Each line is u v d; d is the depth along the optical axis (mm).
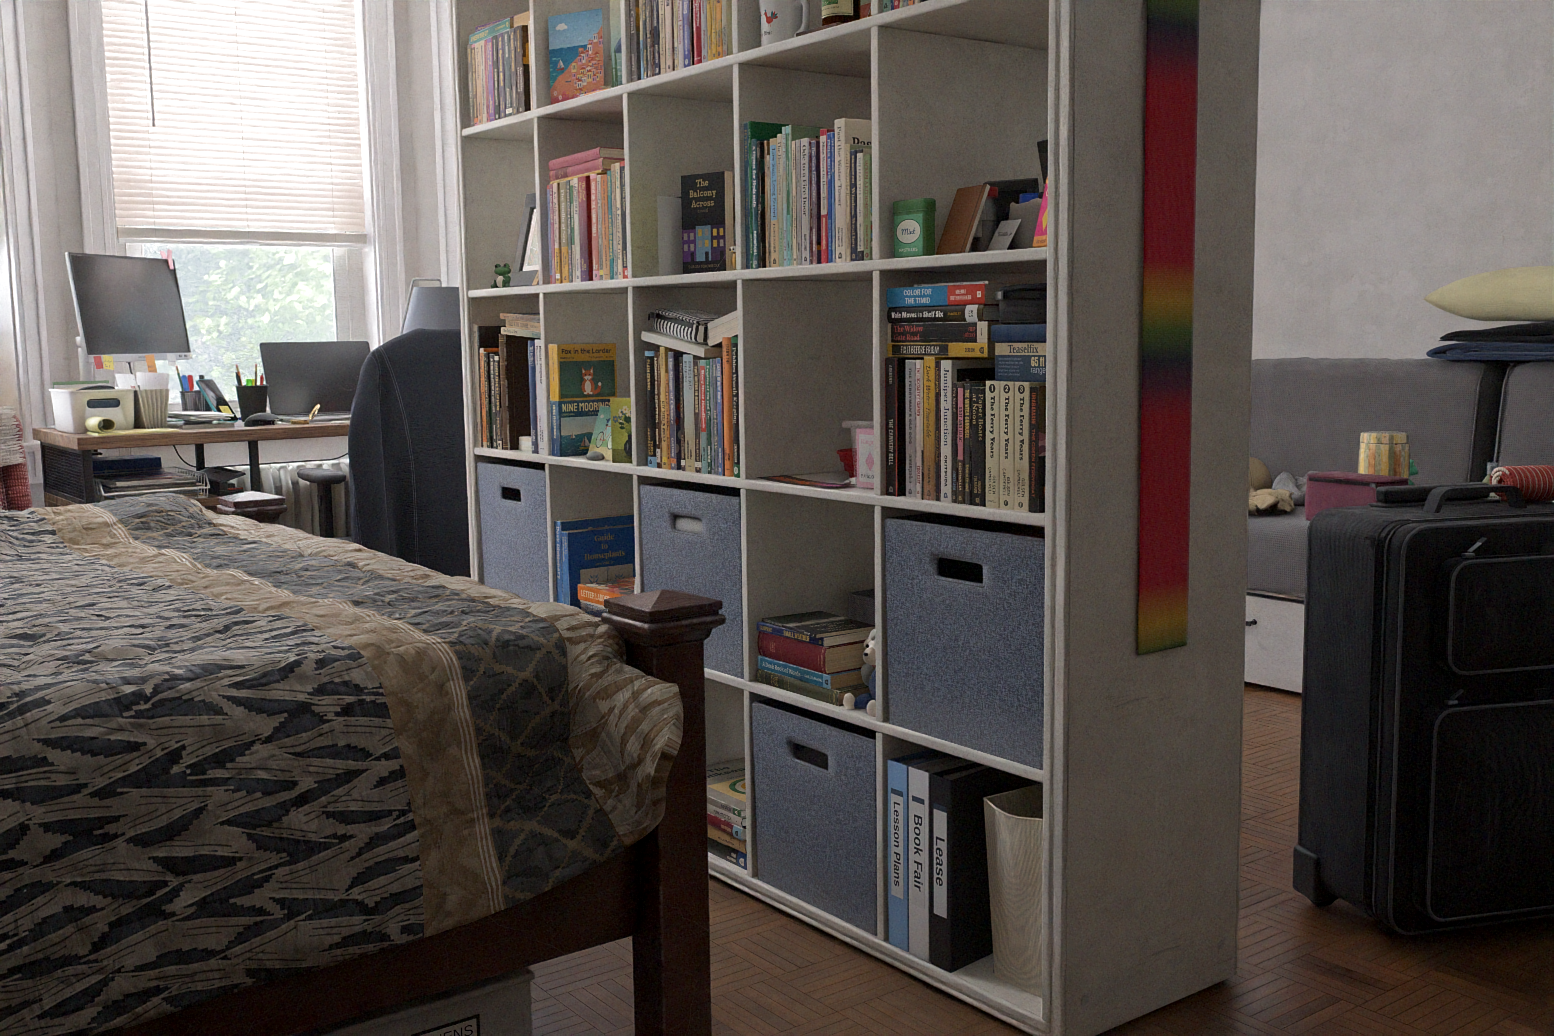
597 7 3054
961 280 2296
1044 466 1992
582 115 2987
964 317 2080
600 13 2900
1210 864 2187
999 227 2153
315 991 1648
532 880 1739
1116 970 2079
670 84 2634
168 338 4358
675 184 2793
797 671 2461
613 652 1848
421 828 1677
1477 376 4182
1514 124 4309
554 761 1803
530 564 3194
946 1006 2184
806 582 2616
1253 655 4052
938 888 2210
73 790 1475
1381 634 2322
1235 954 2246
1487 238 4401
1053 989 2027
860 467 2325
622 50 2713
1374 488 3759
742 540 2538
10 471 3639
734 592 2578
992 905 2176
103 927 1484
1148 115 1949
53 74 4409
